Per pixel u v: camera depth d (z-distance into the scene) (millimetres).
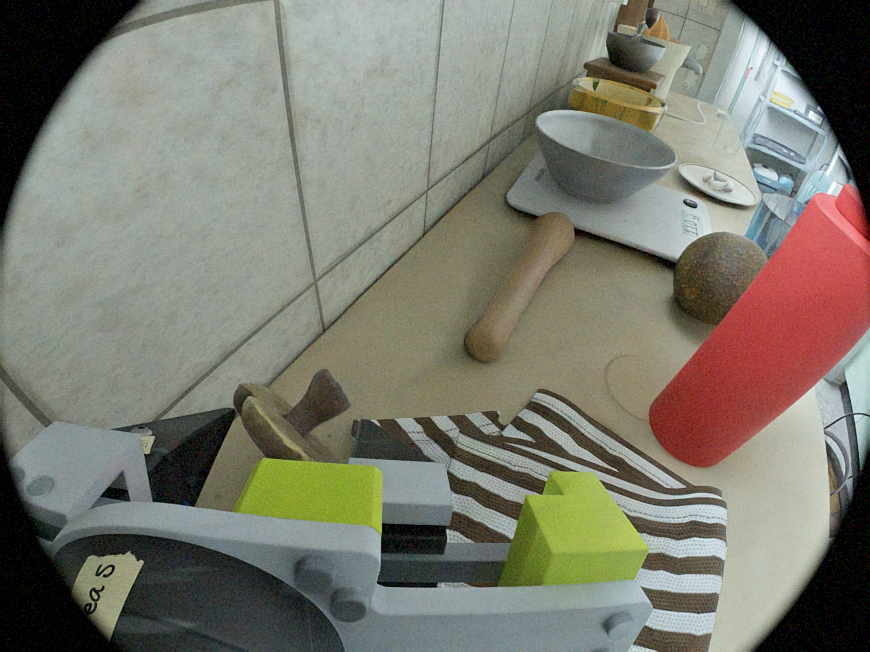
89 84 92
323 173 209
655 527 181
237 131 150
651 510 188
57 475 63
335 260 255
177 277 153
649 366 275
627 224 378
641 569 166
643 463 210
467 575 82
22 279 97
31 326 105
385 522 78
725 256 256
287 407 159
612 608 62
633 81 538
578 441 216
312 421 144
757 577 178
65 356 120
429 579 82
